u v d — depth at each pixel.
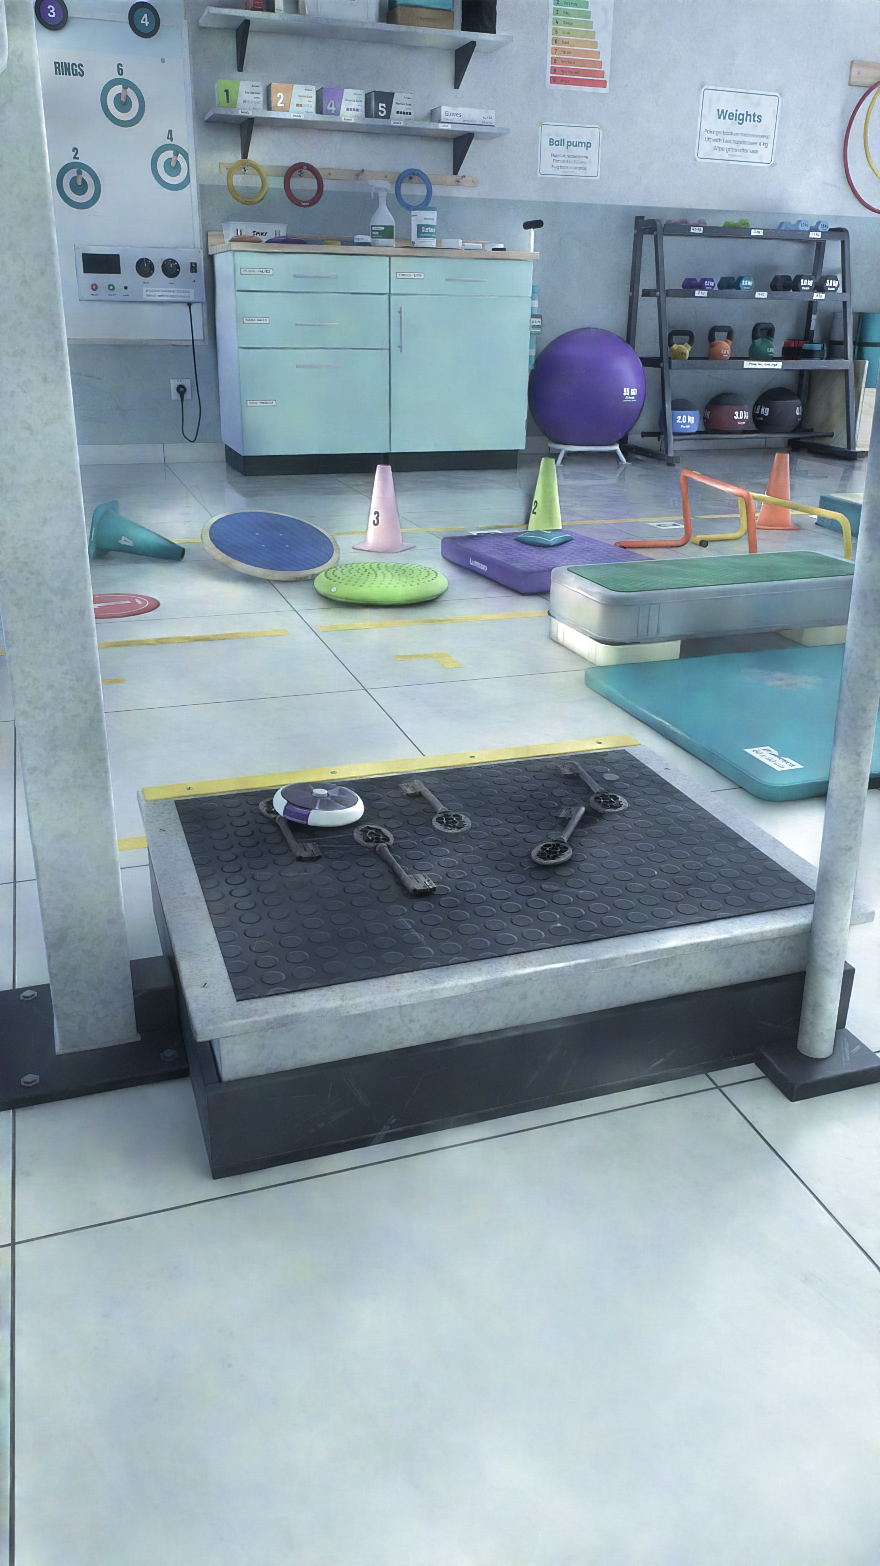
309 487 4.332
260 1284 0.817
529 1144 0.959
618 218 5.173
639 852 1.132
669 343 5.204
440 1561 0.639
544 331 5.251
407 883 1.046
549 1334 0.782
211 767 1.720
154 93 4.377
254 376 4.396
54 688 0.923
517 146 4.919
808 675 2.108
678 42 4.980
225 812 1.204
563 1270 0.834
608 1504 0.671
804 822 1.572
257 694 2.043
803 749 1.749
